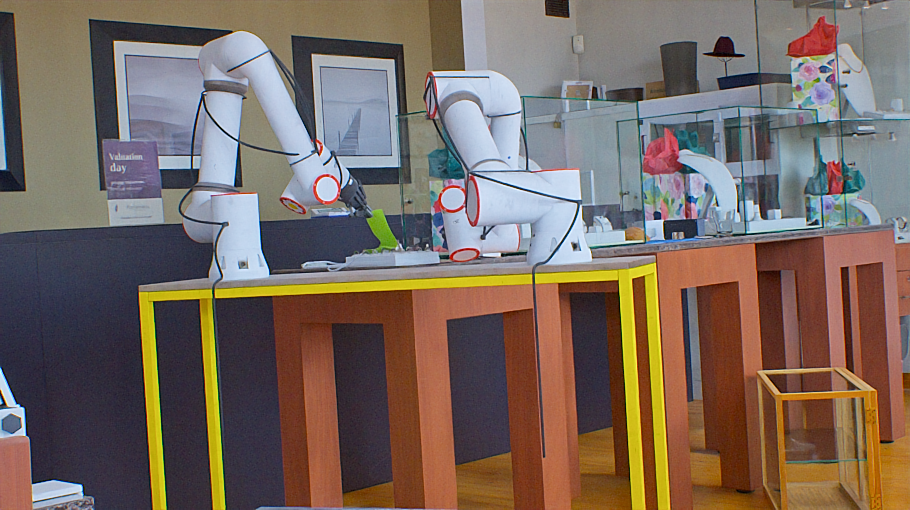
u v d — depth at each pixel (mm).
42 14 5985
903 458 5162
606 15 8195
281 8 6983
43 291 4241
